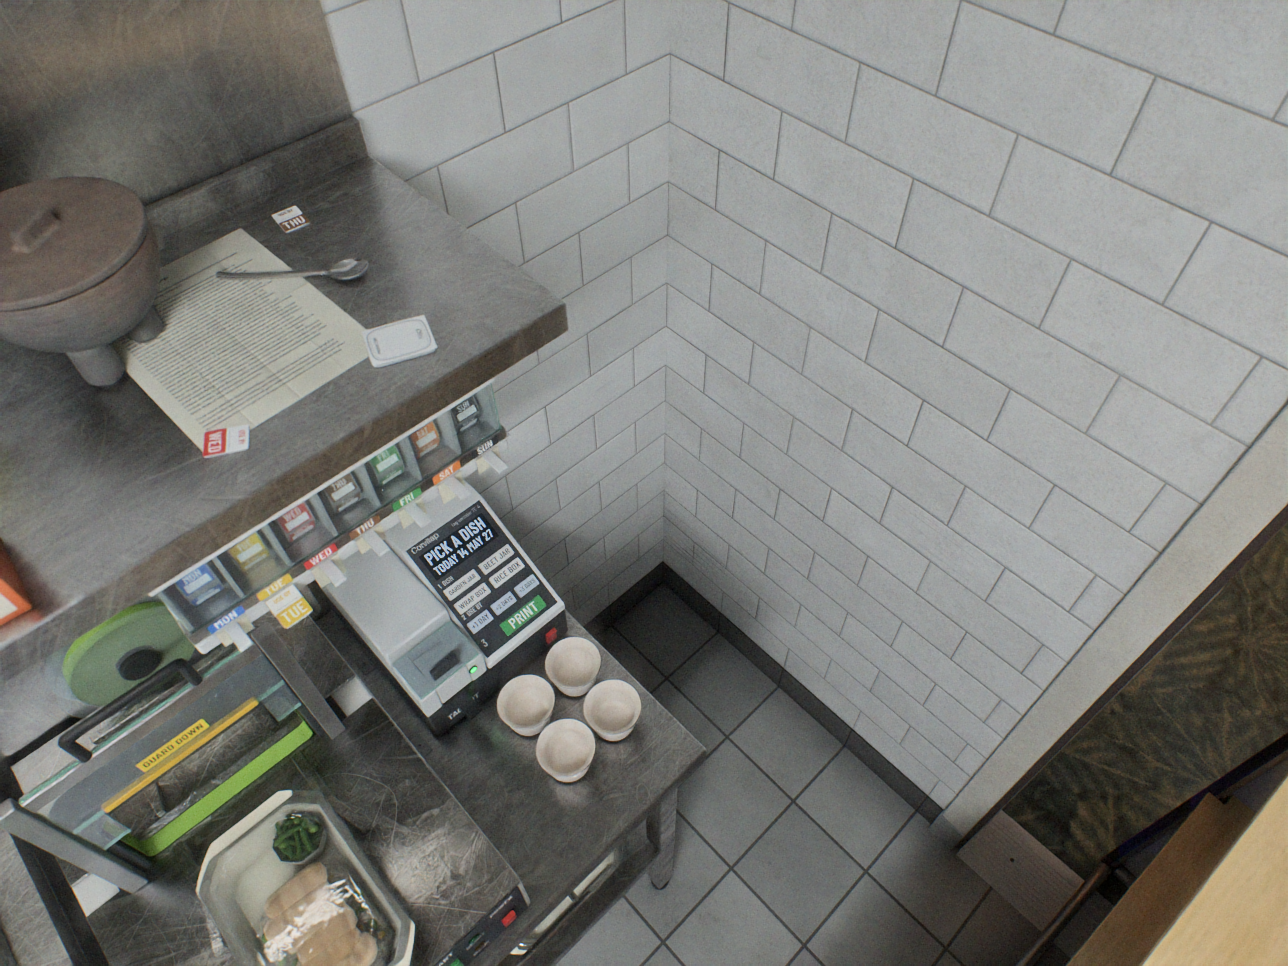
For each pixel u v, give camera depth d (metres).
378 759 1.087
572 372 1.461
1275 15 0.681
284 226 0.856
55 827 0.848
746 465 1.647
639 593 2.220
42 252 0.645
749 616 2.012
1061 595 1.215
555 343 1.383
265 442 0.690
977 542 1.284
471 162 1.061
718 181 1.263
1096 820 1.917
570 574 1.888
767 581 1.848
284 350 0.753
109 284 0.643
